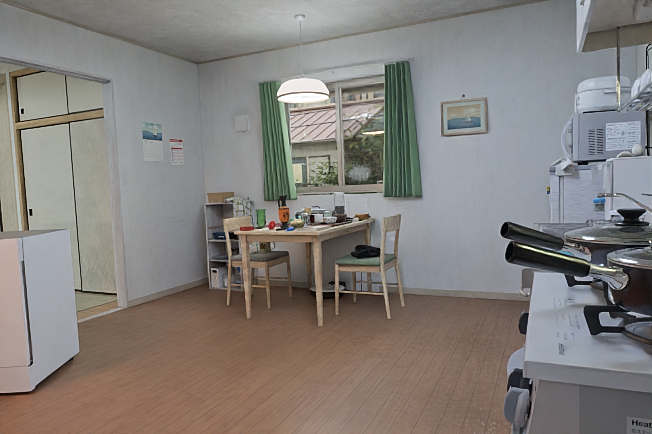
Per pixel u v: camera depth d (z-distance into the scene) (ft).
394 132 13.661
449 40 13.096
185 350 9.942
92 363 9.388
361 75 14.229
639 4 5.162
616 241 2.552
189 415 7.042
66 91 15.755
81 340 10.914
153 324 12.009
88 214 15.786
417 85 13.568
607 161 7.207
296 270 15.744
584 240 2.703
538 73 12.230
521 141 12.533
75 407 7.455
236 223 14.054
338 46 14.484
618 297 1.957
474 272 13.319
